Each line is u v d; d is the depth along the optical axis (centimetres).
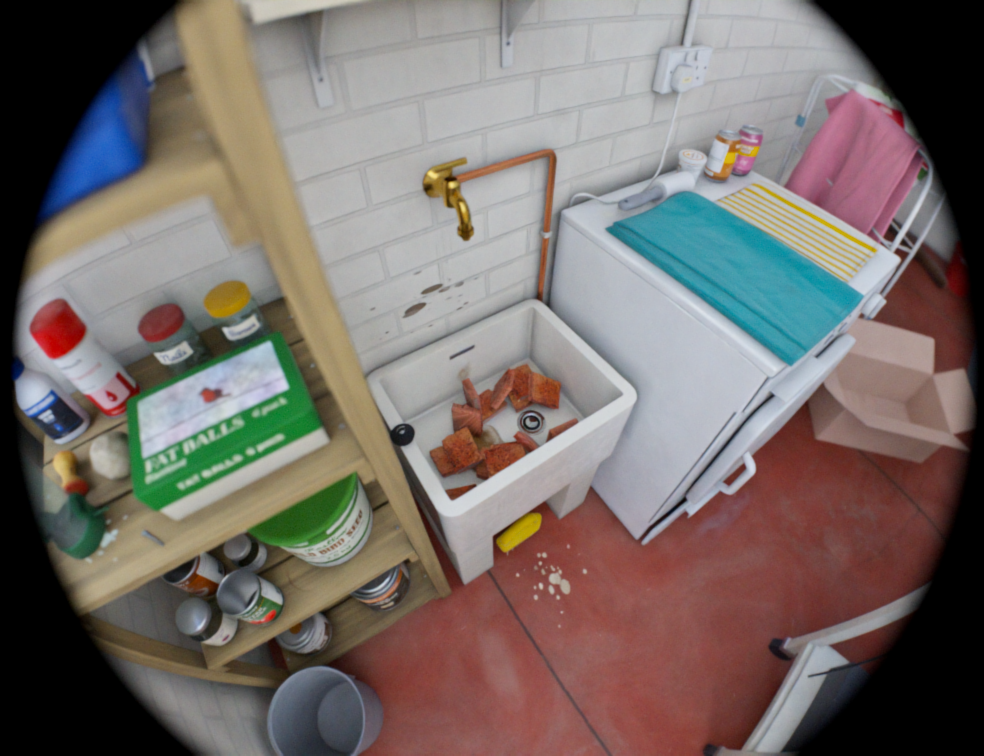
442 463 98.2
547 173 84.7
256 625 70.7
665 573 122.6
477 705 102.0
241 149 22.9
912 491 134.7
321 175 60.3
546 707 101.6
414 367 95.5
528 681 105.6
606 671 106.7
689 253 77.7
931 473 138.5
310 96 52.3
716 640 110.2
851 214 97.3
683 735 95.7
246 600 72.1
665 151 93.9
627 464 113.3
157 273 55.1
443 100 62.9
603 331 97.0
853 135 94.4
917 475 138.6
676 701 101.1
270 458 47.6
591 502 137.2
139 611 64.3
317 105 53.5
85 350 46.4
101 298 52.1
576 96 75.8
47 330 41.0
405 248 77.5
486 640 112.1
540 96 71.7
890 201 86.9
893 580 115.5
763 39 91.8
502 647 111.0
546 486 90.4
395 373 93.2
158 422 44.8
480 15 56.8
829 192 107.4
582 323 102.9
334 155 59.4
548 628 114.0
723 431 77.9
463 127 67.9
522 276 101.6
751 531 129.7
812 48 104.8
